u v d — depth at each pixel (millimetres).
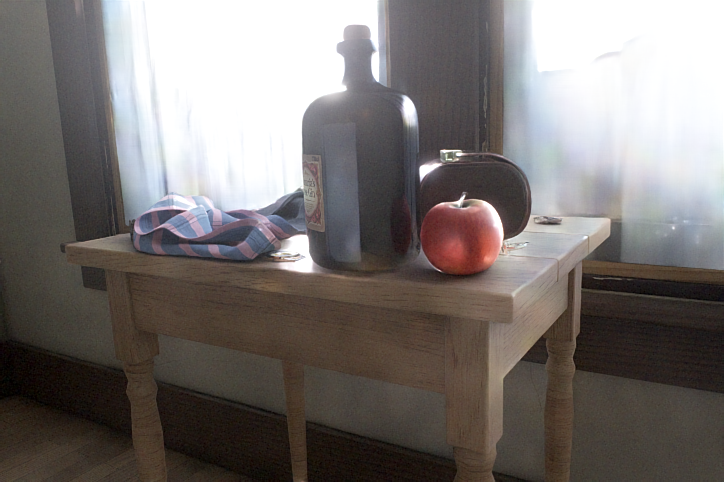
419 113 948
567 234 678
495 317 452
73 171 1449
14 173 1621
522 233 690
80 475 1361
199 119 1654
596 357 877
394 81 960
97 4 1352
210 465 1385
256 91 1167
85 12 1362
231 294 646
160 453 796
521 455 987
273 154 1176
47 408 1713
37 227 1611
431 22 910
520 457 989
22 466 1406
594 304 831
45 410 1700
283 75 1129
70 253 727
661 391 853
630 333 846
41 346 1716
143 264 658
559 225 734
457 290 465
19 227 1659
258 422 1275
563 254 574
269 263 581
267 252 636
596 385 901
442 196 629
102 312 1527
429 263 554
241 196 1240
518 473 996
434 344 526
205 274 609
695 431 839
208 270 605
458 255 487
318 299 584
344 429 1177
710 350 796
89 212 1445
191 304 683
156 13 1272
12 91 1555
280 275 556
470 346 501
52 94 1467
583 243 642
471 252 485
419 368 539
